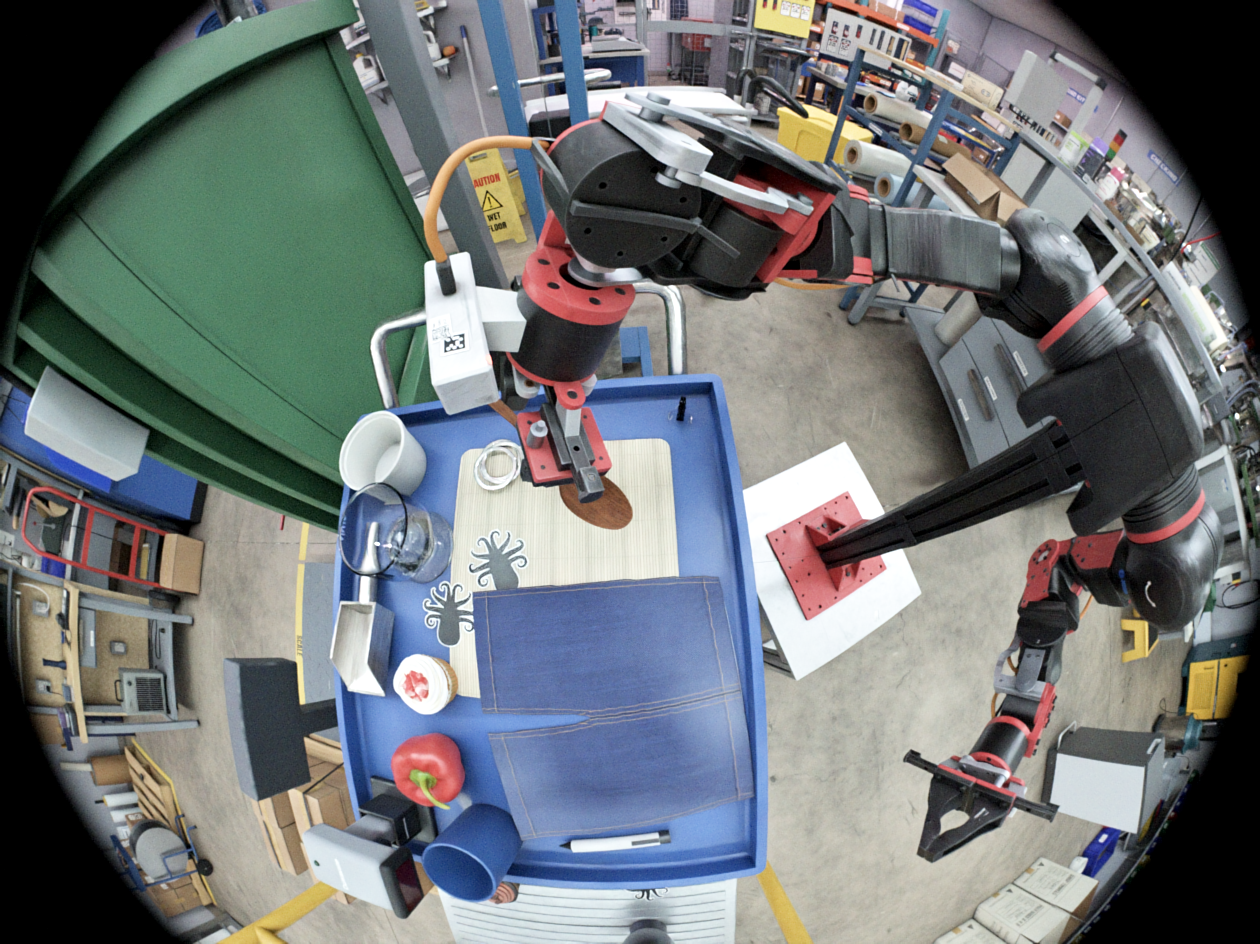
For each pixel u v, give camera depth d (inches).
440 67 44.70
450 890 7.78
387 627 14.35
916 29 53.43
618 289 6.68
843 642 28.25
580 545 15.95
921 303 65.62
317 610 45.50
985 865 24.43
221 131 6.31
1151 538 3.85
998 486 11.40
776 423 55.86
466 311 5.81
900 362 59.71
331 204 19.41
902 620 44.96
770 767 39.63
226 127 6.48
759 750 11.89
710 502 16.49
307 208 16.91
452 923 12.87
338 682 12.92
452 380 5.31
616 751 13.03
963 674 40.75
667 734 13.22
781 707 42.50
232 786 33.34
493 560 15.81
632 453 17.23
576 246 4.99
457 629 14.83
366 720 13.37
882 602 29.10
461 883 8.44
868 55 46.80
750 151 4.26
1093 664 34.88
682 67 120.05
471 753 13.07
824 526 30.81
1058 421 7.45
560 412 7.85
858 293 60.19
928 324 54.04
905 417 55.75
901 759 37.54
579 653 14.37
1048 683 6.84
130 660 28.35
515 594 15.20
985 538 47.78
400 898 5.76
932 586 46.16
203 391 11.67
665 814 11.93
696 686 13.81
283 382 18.38
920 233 7.70
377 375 16.85
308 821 23.08
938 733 38.03
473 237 39.63
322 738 40.04
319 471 23.91
